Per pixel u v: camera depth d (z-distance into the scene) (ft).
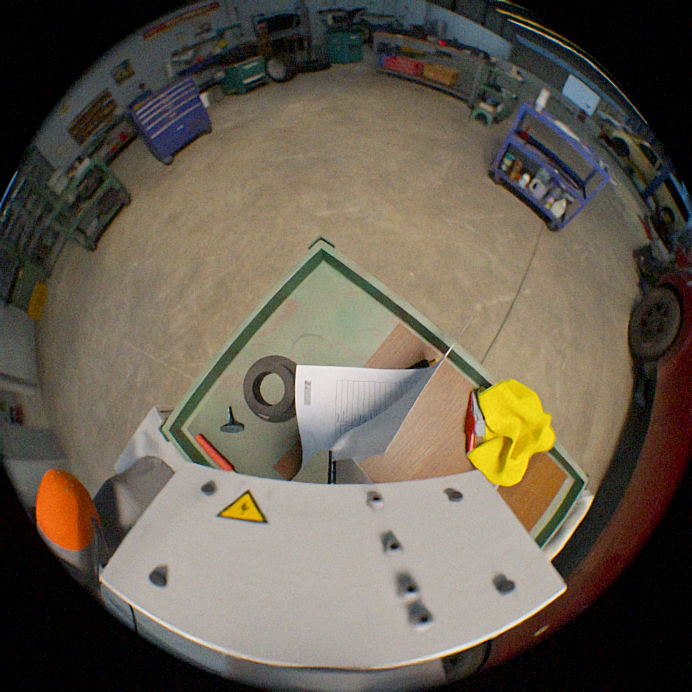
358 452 0.414
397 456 1.059
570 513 0.797
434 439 1.071
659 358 1.921
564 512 0.767
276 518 0.211
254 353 1.202
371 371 1.079
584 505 0.720
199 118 4.768
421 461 1.046
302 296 1.269
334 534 0.196
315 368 1.068
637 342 2.941
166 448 1.533
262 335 1.224
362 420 1.001
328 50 6.972
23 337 3.171
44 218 3.928
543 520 0.854
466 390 1.123
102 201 4.070
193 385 1.039
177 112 3.893
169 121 3.950
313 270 1.299
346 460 0.468
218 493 0.231
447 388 1.131
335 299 1.260
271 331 1.228
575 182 3.085
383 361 1.174
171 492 0.203
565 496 0.874
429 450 1.059
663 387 1.430
